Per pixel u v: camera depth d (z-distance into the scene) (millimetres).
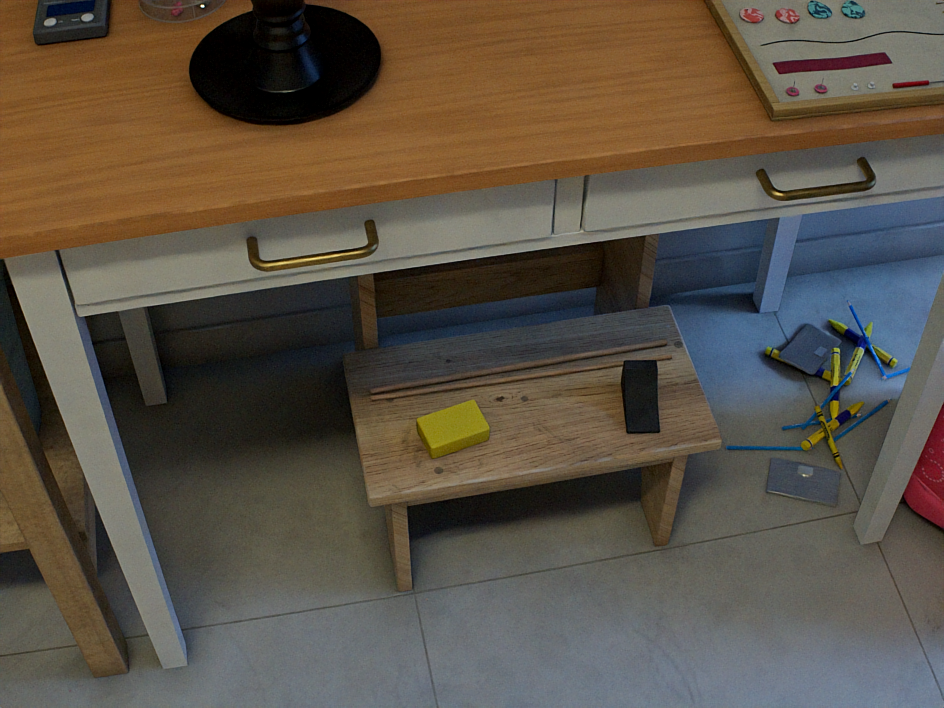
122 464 1242
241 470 1727
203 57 1091
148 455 1741
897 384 1832
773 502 1701
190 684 1523
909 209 1915
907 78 1088
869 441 1766
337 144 1029
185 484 1711
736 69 1099
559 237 1123
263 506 1691
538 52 1110
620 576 1628
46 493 1237
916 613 1590
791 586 1618
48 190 995
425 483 1415
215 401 1802
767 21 1137
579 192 1087
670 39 1125
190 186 997
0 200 988
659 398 1493
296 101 1061
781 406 1805
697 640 1569
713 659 1552
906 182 1152
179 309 1765
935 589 1613
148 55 1107
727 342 1880
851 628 1578
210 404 1799
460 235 1092
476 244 1104
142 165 1013
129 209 981
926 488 1616
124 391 1812
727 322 1905
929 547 1654
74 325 1074
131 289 1060
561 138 1036
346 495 1704
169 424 1775
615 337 1552
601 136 1038
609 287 1694
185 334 1795
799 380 1835
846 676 1535
